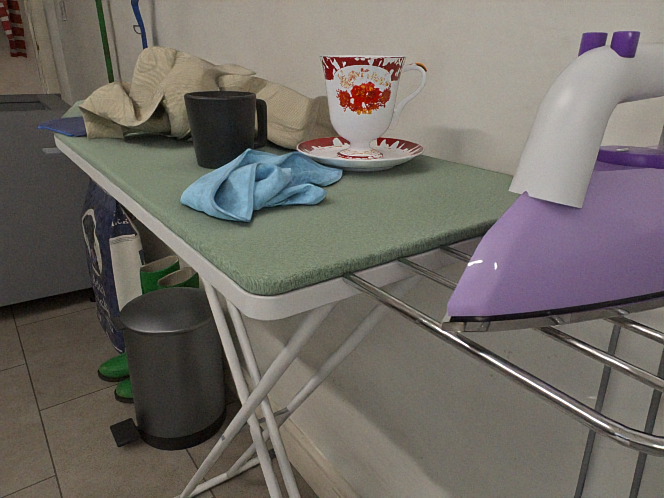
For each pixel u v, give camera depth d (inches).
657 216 11.29
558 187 10.12
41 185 75.71
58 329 78.47
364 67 21.79
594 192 10.75
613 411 23.37
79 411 61.15
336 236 15.52
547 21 22.12
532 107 23.47
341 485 45.77
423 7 27.48
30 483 51.39
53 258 79.71
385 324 36.12
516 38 23.44
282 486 50.91
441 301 30.97
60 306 85.27
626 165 11.91
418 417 35.24
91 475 52.23
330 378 44.32
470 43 25.51
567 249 10.44
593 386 23.91
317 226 16.36
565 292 10.58
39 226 77.27
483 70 25.20
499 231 10.13
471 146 26.73
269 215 17.38
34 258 78.30
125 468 53.04
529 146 10.53
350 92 22.45
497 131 25.25
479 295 10.08
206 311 52.98
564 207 10.49
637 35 10.02
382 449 39.83
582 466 24.18
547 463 27.03
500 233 10.12
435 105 28.16
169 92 27.39
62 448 55.67
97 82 91.65
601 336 23.06
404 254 15.04
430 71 27.97
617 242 10.84
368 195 19.82
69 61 107.64
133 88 29.07
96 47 86.82
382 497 41.31
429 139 29.04
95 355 71.99
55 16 108.41
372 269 14.48
